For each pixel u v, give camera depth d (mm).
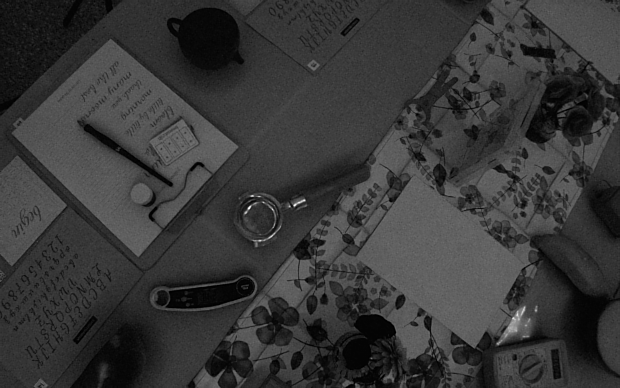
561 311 651
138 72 646
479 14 744
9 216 585
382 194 654
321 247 627
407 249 637
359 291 621
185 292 578
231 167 635
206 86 659
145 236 599
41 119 614
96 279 583
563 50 753
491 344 626
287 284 612
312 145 658
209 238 614
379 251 631
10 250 576
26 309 563
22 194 593
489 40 735
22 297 566
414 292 625
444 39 725
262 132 654
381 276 624
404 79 699
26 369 547
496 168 685
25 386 544
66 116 620
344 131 669
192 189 619
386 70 699
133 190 574
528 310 645
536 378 592
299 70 681
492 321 633
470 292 634
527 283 651
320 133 664
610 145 725
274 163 646
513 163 690
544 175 693
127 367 478
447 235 648
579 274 614
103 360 459
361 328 495
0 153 603
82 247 590
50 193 598
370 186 654
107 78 639
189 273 602
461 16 740
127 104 634
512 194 679
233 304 600
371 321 507
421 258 636
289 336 598
